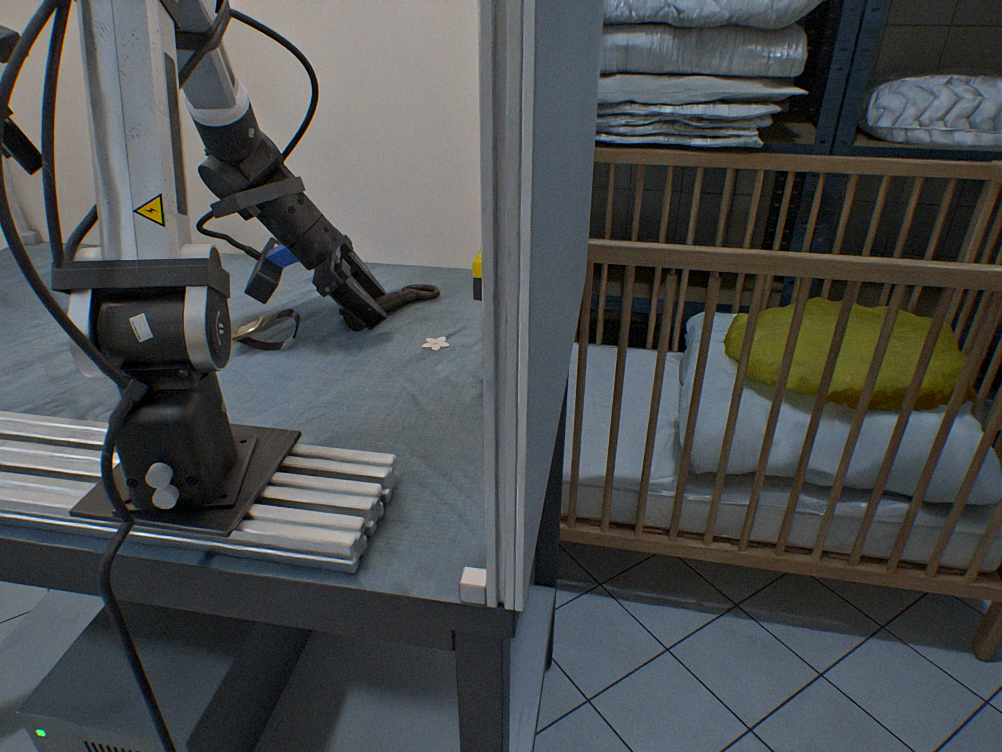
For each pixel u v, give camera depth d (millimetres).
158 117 479
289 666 1092
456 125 924
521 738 1010
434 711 1047
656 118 1600
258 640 981
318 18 888
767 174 2053
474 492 600
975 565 1284
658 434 1546
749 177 2068
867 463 1313
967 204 1985
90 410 713
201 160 1015
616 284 1964
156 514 525
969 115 1558
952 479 1273
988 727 1264
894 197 2015
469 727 587
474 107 908
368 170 977
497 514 453
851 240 2098
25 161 846
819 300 1561
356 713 1045
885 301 1701
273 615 560
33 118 1031
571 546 1657
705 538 1383
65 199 1090
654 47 1529
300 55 683
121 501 488
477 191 963
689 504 1378
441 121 925
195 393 513
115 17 469
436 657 1127
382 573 522
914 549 1323
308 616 552
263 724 1020
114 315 482
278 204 764
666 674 1361
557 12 374
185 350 488
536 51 310
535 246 370
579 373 1251
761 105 1567
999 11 1752
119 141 478
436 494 598
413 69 898
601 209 2204
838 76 1538
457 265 1024
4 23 967
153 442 497
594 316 2392
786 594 1528
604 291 1838
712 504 1338
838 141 1601
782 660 1386
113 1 468
